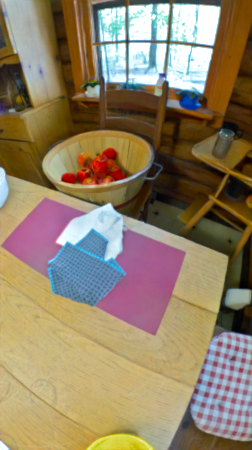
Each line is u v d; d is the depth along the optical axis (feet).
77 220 1.399
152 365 0.838
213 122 2.557
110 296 1.080
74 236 1.352
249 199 2.230
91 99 2.856
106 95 2.247
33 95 2.618
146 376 0.804
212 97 2.269
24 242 1.336
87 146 2.656
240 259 3.763
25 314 1.015
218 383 1.278
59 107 3.321
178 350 0.877
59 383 0.782
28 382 0.772
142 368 0.832
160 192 4.647
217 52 1.740
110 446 0.565
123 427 0.642
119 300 1.064
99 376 0.811
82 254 1.229
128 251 1.267
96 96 2.870
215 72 1.995
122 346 0.909
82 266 1.176
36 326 0.973
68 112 3.633
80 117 3.796
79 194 1.865
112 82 2.891
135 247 1.284
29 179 4.510
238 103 2.173
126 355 0.878
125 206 2.319
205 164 3.357
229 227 4.301
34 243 1.328
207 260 1.207
